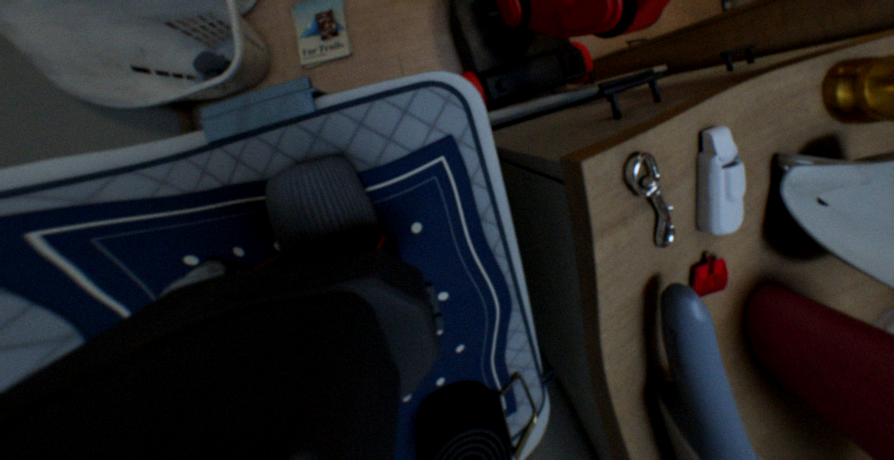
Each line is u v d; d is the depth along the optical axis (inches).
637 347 5.71
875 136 9.03
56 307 4.61
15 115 17.35
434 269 6.66
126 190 4.81
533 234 9.91
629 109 11.44
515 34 32.70
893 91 8.00
